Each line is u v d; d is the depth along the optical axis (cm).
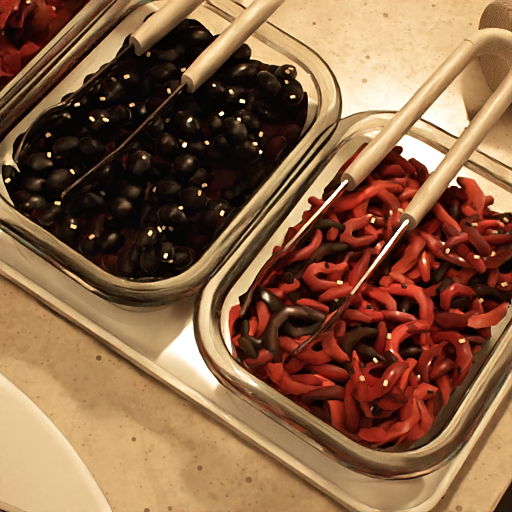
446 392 43.6
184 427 47.4
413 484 46.4
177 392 47.1
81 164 47.4
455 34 57.8
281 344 43.4
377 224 46.3
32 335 48.8
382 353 44.1
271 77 47.8
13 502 40.6
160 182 46.1
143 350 48.2
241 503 46.1
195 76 47.3
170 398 47.9
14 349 48.4
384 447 42.6
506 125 55.5
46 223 45.5
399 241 46.1
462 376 43.4
